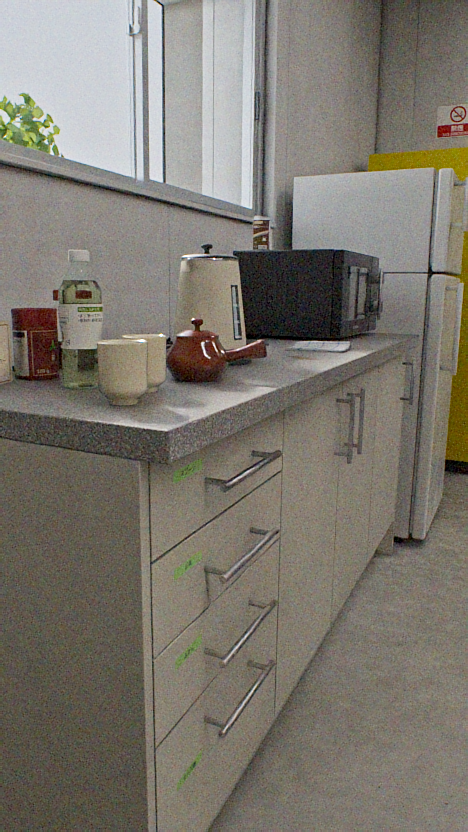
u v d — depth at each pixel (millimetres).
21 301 1270
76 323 916
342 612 1972
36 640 841
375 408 1848
